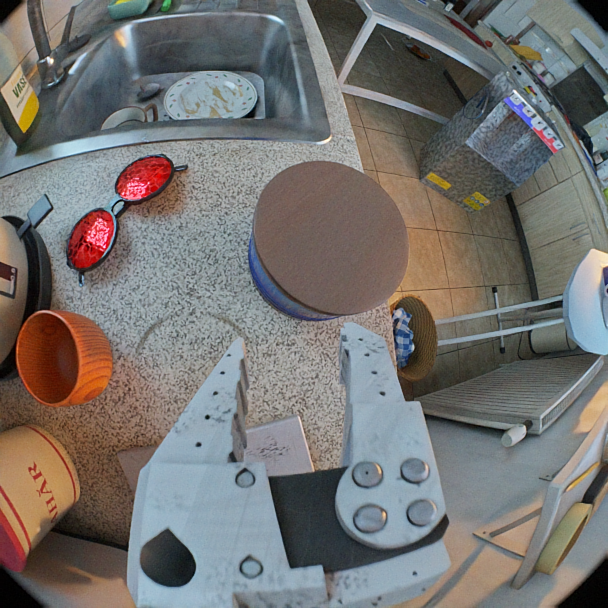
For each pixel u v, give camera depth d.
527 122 0.844
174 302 0.239
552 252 1.378
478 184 1.316
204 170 0.270
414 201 1.452
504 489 0.369
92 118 0.326
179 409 0.222
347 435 0.067
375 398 0.077
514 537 0.218
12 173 0.199
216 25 0.361
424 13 0.935
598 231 0.957
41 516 0.091
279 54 0.403
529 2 0.896
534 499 0.285
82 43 0.240
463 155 1.176
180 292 0.242
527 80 1.098
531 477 0.360
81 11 0.243
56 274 0.209
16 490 0.080
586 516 0.113
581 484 0.147
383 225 0.214
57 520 0.113
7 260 0.141
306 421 0.249
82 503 0.167
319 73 0.348
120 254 0.233
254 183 0.281
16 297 0.154
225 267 0.257
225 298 0.252
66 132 0.257
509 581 0.130
